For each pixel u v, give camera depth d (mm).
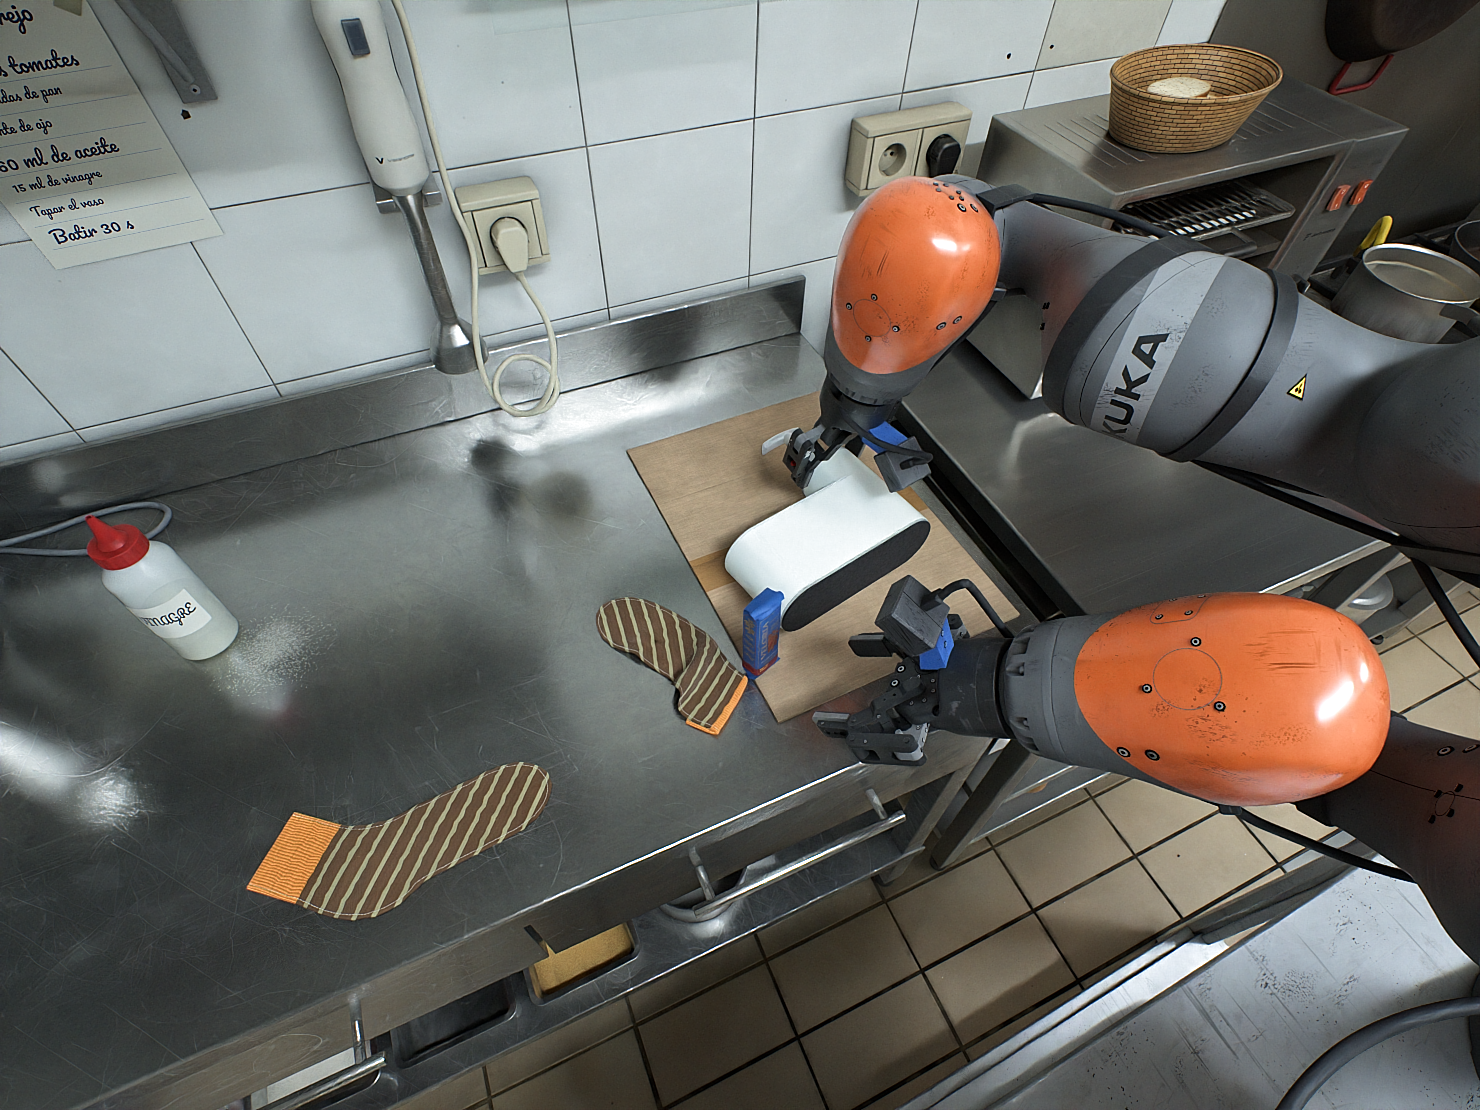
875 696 749
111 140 655
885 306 577
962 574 841
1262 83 862
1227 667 414
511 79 746
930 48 902
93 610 797
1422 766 426
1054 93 1022
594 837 658
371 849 646
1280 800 423
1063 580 844
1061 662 489
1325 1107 601
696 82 821
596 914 732
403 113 668
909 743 555
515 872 638
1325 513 531
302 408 894
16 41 588
